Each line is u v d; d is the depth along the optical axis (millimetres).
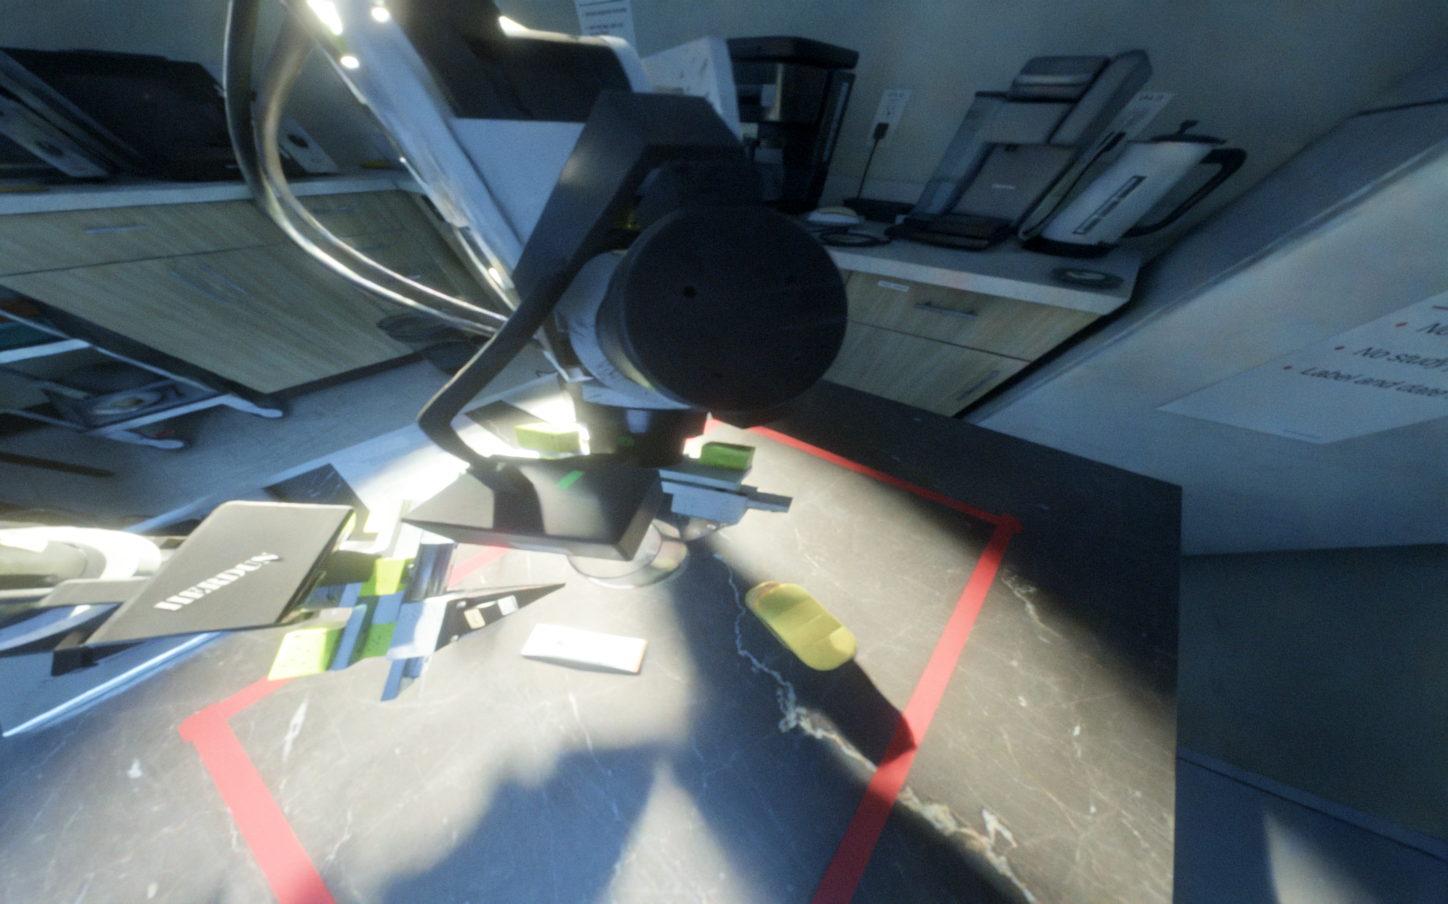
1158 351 479
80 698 269
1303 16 501
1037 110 527
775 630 265
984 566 385
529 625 326
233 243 1073
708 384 76
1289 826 313
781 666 308
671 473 168
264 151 137
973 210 756
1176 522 439
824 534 409
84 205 865
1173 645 332
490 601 196
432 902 211
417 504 194
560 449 181
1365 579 627
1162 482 489
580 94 84
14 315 864
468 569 364
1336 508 551
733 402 83
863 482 471
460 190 69
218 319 1165
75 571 119
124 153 997
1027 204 707
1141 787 258
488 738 267
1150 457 627
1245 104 579
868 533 412
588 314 94
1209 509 664
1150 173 569
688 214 54
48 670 280
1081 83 478
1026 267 642
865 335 848
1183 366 481
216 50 1063
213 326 1169
